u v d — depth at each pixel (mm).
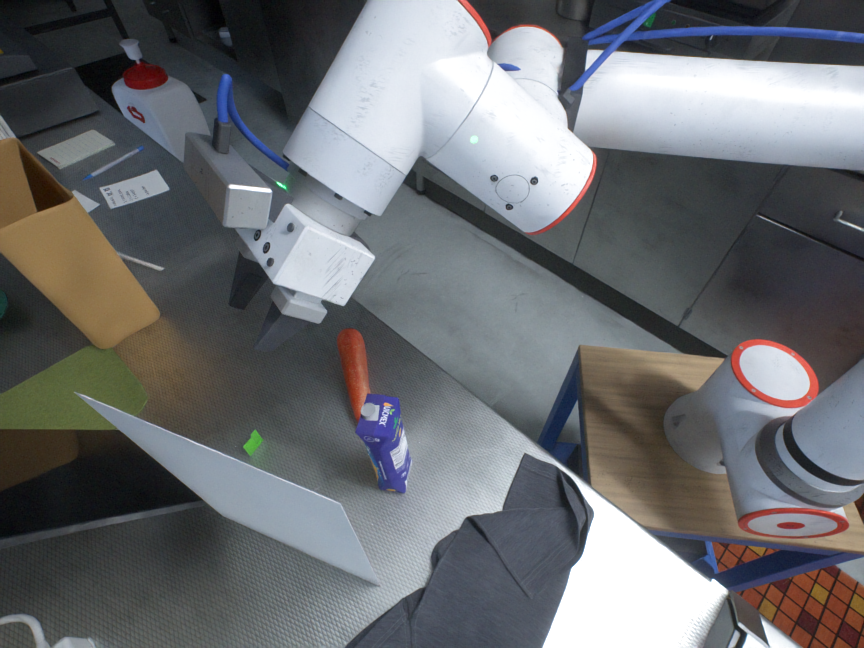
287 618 503
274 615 504
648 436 843
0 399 648
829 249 1130
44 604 507
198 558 536
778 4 1132
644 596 524
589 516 551
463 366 1641
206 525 558
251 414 647
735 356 694
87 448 503
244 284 370
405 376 690
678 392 900
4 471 402
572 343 1712
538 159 322
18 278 786
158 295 771
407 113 293
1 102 977
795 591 1237
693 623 509
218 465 336
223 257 828
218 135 281
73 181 946
